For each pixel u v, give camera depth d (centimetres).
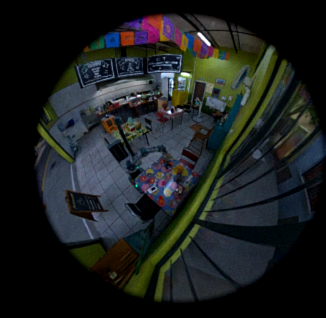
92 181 163.3
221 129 217.5
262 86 37.3
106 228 105.9
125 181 183.1
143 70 287.3
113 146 92.5
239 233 12.8
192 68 338.5
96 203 116.2
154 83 524.2
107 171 191.3
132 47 199.7
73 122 208.2
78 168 175.0
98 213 120.2
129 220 130.1
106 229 104.5
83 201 88.1
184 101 420.5
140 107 386.1
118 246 53.0
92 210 93.0
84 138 271.5
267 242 5.5
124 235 107.9
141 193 162.1
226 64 234.9
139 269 27.8
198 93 446.6
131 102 305.2
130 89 415.7
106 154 227.6
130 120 205.1
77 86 149.6
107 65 150.4
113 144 93.9
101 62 123.0
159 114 272.0
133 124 217.1
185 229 50.9
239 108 151.9
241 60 180.3
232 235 14.2
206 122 420.6
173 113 281.8
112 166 203.7
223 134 224.1
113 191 161.7
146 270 22.7
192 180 126.5
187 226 52.7
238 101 143.0
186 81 526.0
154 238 116.1
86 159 202.7
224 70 263.9
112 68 175.6
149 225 123.6
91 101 255.6
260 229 8.7
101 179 173.3
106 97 323.9
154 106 459.2
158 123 366.4
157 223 136.1
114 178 182.7
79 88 164.8
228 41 117.8
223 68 258.6
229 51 175.1
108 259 37.2
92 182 161.6
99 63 120.3
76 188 135.8
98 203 121.5
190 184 122.0
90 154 218.4
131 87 411.2
